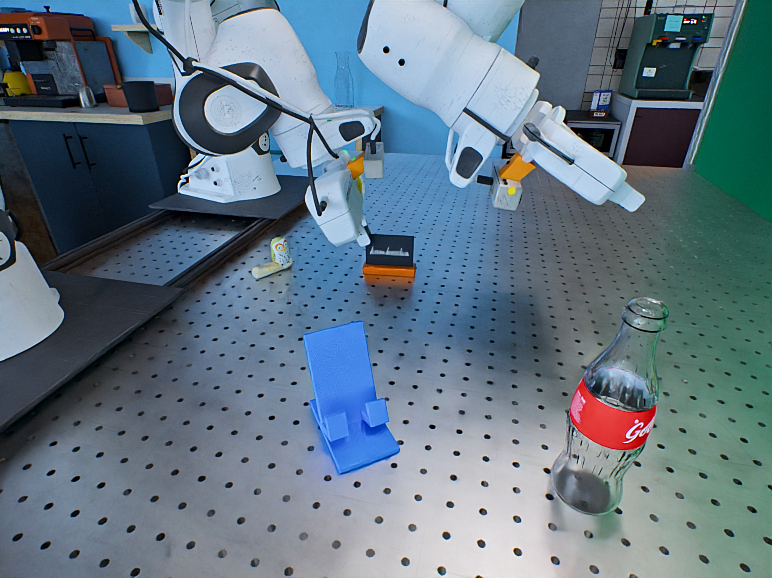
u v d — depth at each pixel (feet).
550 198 3.365
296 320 1.859
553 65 9.878
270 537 1.034
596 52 9.554
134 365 1.595
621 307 1.952
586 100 10.028
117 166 7.194
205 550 1.007
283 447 1.268
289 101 1.713
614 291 2.080
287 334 1.768
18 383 1.380
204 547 1.013
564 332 1.780
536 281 2.169
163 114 7.022
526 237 2.681
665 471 1.195
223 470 1.198
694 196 3.415
